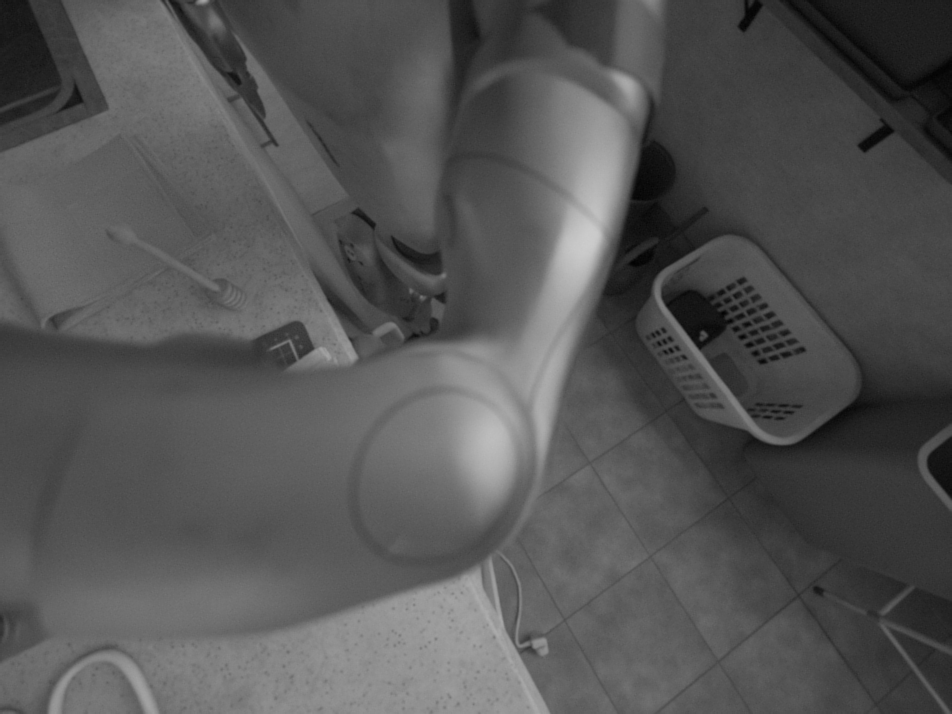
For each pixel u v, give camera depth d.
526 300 0.098
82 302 0.285
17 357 0.068
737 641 1.033
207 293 0.278
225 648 0.243
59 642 0.242
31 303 0.278
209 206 0.325
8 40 0.524
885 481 0.757
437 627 0.250
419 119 0.190
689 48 0.950
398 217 0.312
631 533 1.096
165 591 0.064
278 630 0.077
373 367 0.083
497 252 0.097
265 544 0.069
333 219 1.323
